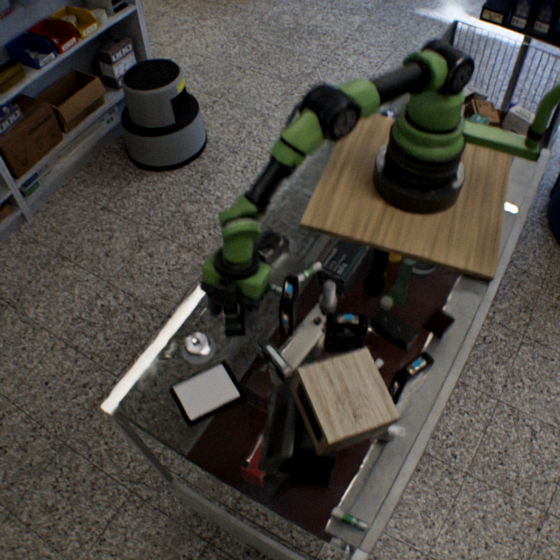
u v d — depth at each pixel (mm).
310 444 688
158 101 2191
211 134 2595
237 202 746
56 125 2205
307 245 2195
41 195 2330
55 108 2193
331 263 1465
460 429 1745
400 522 1580
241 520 1174
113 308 2041
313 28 3161
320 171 2434
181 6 3375
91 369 1895
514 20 1884
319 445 659
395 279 1540
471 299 933
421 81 781
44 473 1675
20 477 1665
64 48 2026
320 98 698
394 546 1538
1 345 1952
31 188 2257
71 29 2033
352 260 1470
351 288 1526
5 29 1961
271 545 1141
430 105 860
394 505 738
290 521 1171
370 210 1020
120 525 1584
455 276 1543
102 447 1731
